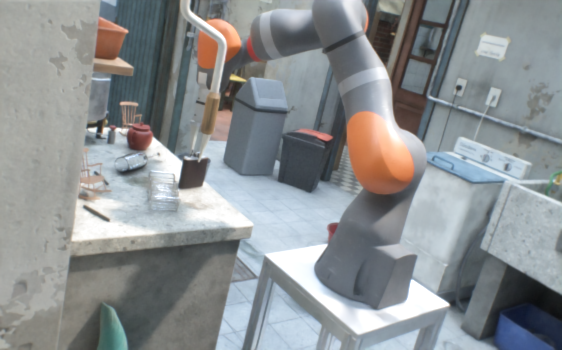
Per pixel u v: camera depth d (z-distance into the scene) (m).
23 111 0.829
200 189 1.683
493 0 3.389
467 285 3.187
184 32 3.714
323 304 1.304
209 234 1.436
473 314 2.874
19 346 0.973
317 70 4.775
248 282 2.875
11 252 0.900
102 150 1.828
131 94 4.250
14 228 0.888
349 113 1.352
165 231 1.354
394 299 1.371
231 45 1.555
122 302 1.368
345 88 1.365
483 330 2.840
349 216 1.387
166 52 3.843
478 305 2.850
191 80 3.859
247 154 4.496
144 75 4.034
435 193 3.019
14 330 0.956
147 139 1.905
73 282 1.268
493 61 3.381
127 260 1.330
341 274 1.372
